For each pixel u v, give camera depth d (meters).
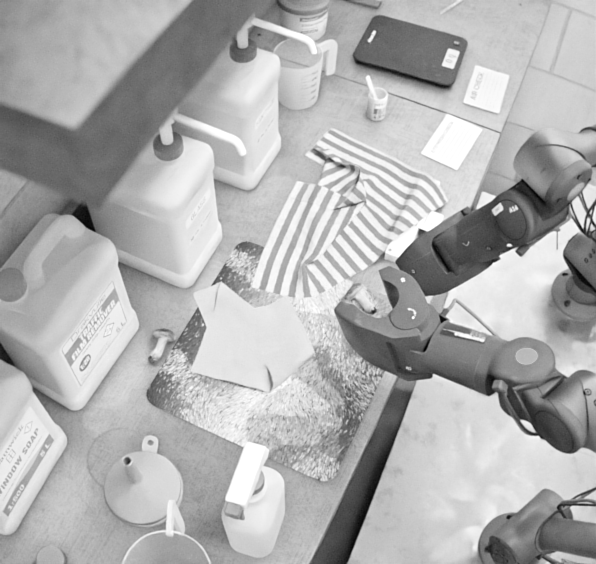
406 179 1.439
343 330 0.962
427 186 1.403
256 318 1.262
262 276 1.320
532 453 1.189
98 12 0.288
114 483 1.094
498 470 1.174
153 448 1.154
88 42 0.284
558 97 1.995
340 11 1.708
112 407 1.191
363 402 1.203
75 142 0.284
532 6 1.750
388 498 1.149
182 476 1.135
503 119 1.536
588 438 0.748
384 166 1.457
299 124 1.513
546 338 1.300
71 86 0.279
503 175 2.327
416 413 1.225
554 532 0.936
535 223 0.854
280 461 1.149
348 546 1.958
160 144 1.100
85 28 0.284
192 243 1.243
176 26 0.317
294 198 1.410
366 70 1.601
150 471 1.092
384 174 1.447
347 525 1.989
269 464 1.149
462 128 1.515
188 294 1.303
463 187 1.437
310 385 1.217
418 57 1.602
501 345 0.832
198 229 1.245
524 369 0.793
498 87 1.584
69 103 0.278
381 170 1.452
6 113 0.289
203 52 0.351
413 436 1.204
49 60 0.283
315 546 1.083
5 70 0.286
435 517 1.133
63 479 1.124
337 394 1.209
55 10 0.286
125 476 1.082
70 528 1.084
